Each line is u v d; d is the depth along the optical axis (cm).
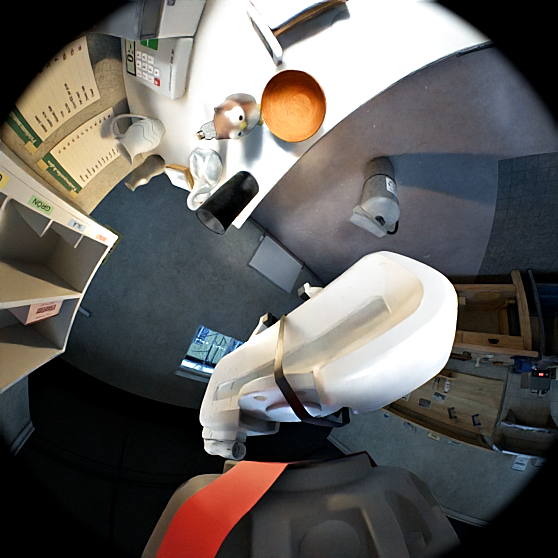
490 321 66.7
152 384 112.1
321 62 7.2
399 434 84.0
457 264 85.8
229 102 12.1
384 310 5.1
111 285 94.9
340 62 6.4
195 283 151.6
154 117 19.3
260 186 37.6
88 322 76.0
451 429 48.7
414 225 89.0
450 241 76.1
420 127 33.9
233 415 5.8
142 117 15.7
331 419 234.2
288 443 175.0
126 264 105.0
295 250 226.7
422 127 33.2
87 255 26.7
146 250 117.8
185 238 143.4
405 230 98.4
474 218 48.7
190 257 147.8
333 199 112.2
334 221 135.4
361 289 6.7
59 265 18.9
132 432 69.3
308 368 5.5
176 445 90.5
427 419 73.8
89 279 27.7
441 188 53.1
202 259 156.3
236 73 10.5
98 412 56.6
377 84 7.5
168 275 133.3
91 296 80.2
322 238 169.4
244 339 187.6
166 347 128.1
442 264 98.6
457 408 56.5
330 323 6.7
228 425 5.6
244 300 188.9
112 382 83.0
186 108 17.7
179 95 13.0
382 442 89.8
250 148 26.6
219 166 30.5
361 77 7.5
